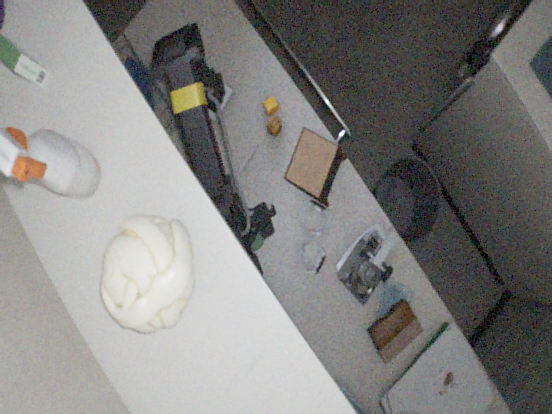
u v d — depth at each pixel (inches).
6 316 18.67
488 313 81.45
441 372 45.82
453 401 45.67
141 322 21.05
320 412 23.59
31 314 20.78
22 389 16.88
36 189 24.74
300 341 23.77
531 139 42.62
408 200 82.88
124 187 24.47
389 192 82.41
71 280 24.45
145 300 20.90
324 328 47.89
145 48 49.81
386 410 46.05
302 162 46.24
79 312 24.36
